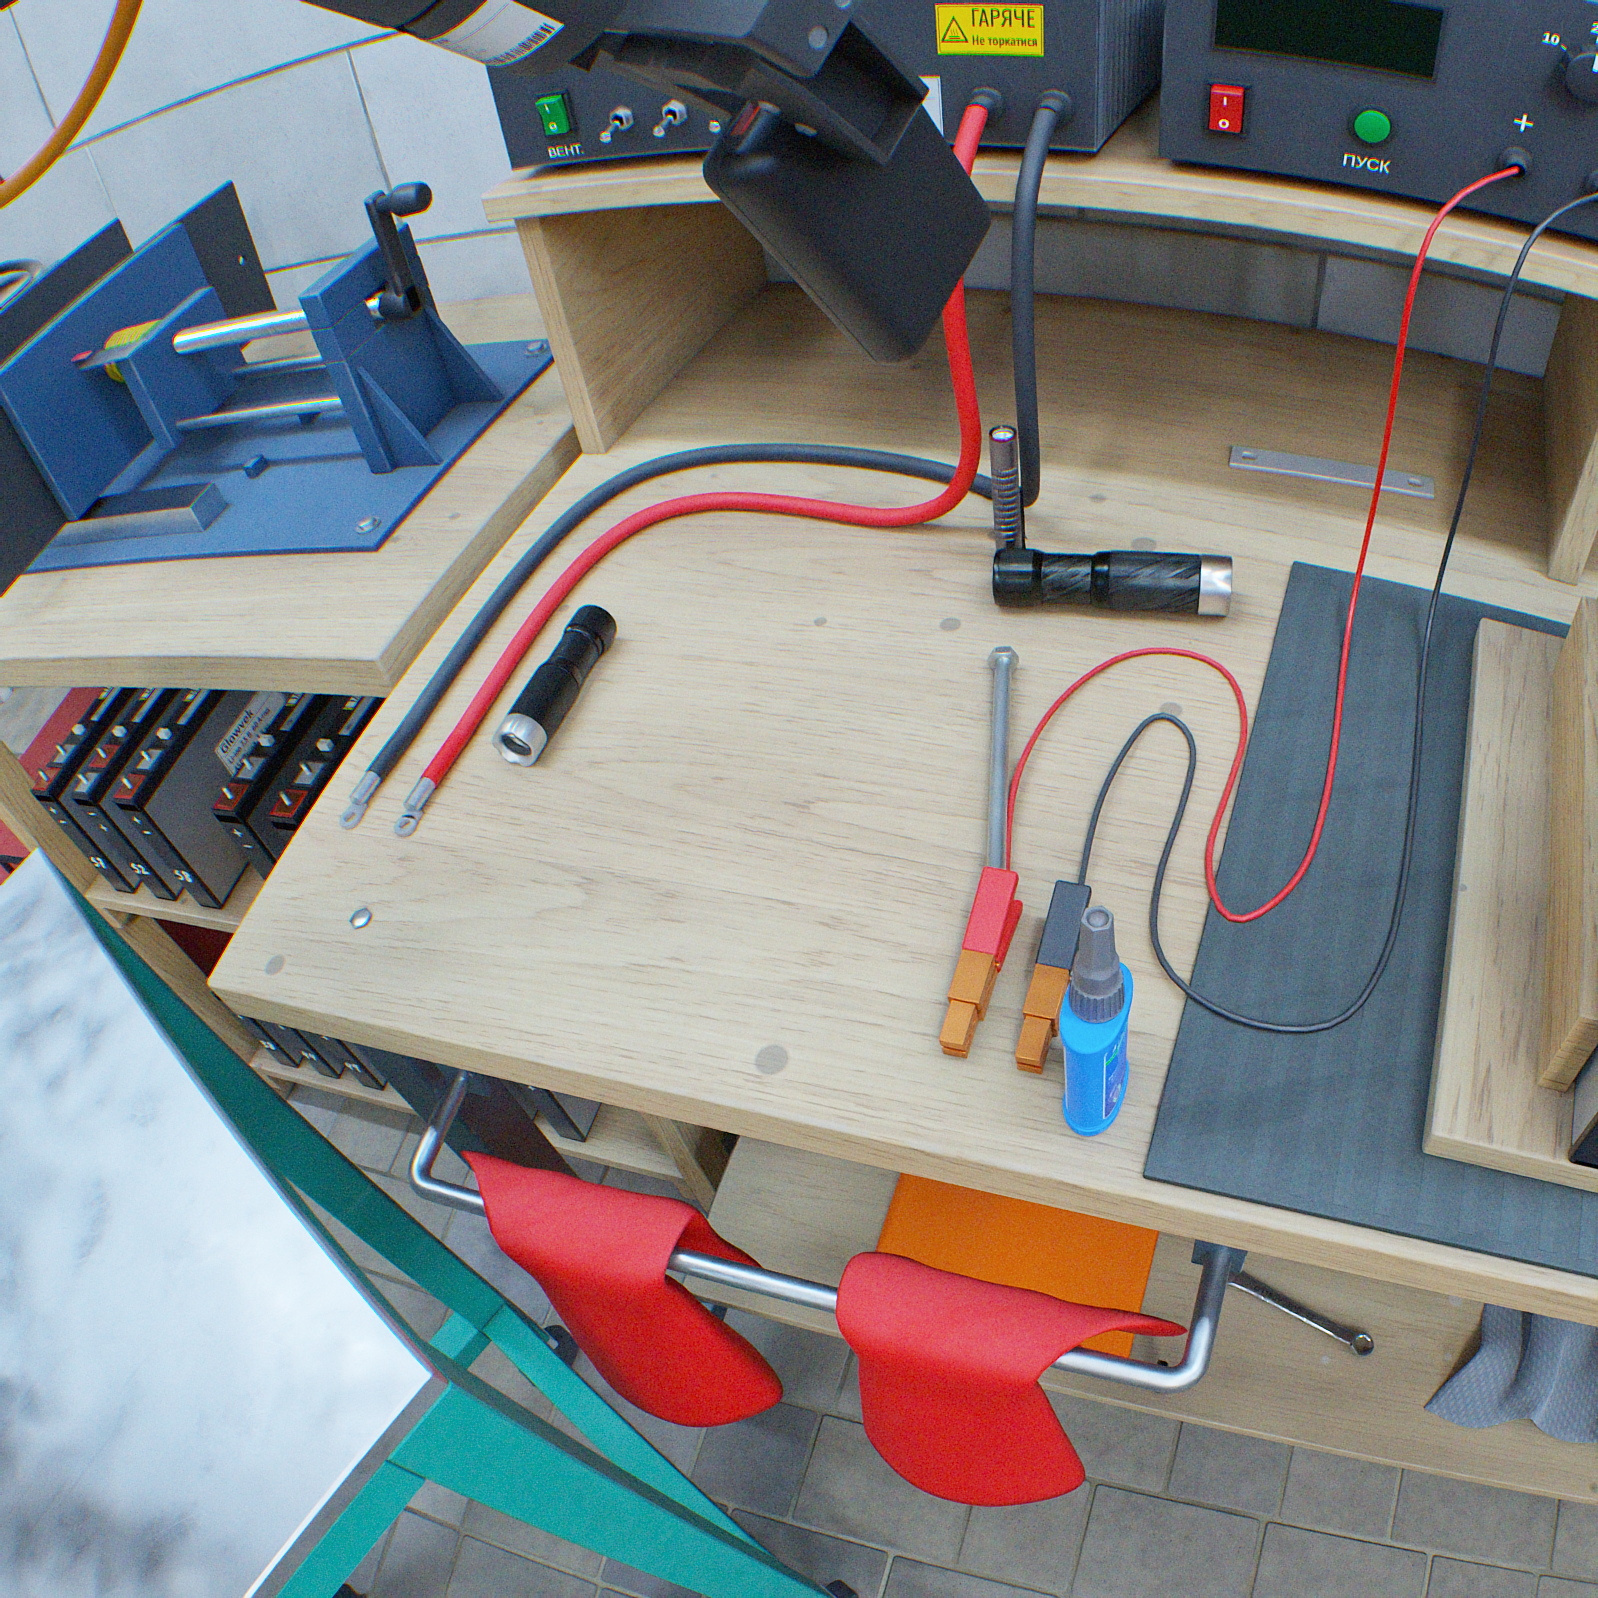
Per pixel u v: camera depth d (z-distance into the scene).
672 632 0.585
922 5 0.389
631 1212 0.547
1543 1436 1.067
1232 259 0.709
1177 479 0.647
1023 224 0.446
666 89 0.229
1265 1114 0.466
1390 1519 1.250
